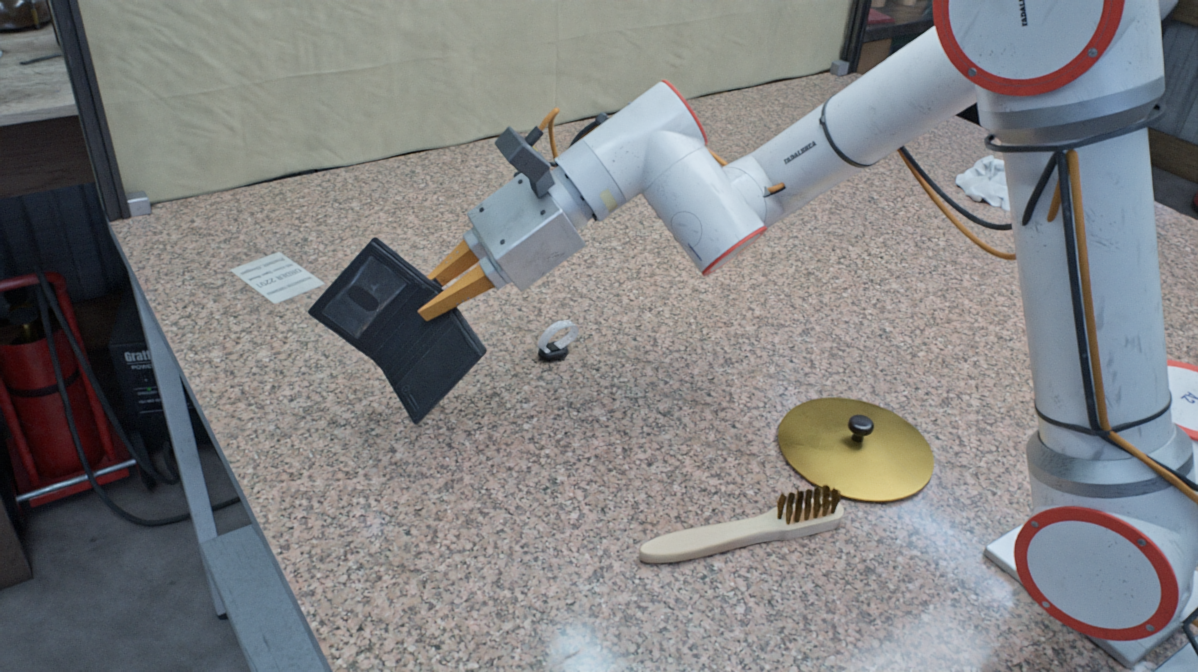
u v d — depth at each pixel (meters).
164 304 1.234
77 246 2.479
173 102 1.398
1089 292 0.633
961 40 0.629
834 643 0.857
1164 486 0.686
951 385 1.192
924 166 1.751
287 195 1.504
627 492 1.000
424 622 0.848
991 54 0.620
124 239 1.363
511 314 1.264
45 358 1.978
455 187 1.563
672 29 1.849
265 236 1.394
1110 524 0.696
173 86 1.386
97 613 1.902
